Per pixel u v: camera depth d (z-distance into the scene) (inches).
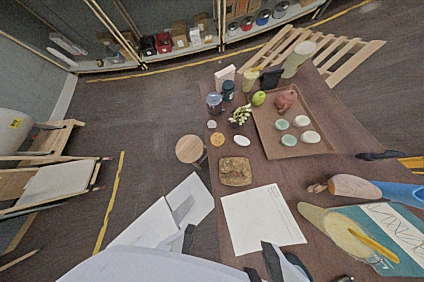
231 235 16.51
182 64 73.99
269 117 21.89
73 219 48.98
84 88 76.02
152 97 67.39
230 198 18.03
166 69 74.29
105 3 68.78
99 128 63.84
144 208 46.22
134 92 70.65
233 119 18.58
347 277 14.38
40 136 59.98
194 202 42.34
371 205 16.00
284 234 15.92
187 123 57.67
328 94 22.07
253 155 19.91
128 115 64.79
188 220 42.08
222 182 17.43
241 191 18.19
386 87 50.50
